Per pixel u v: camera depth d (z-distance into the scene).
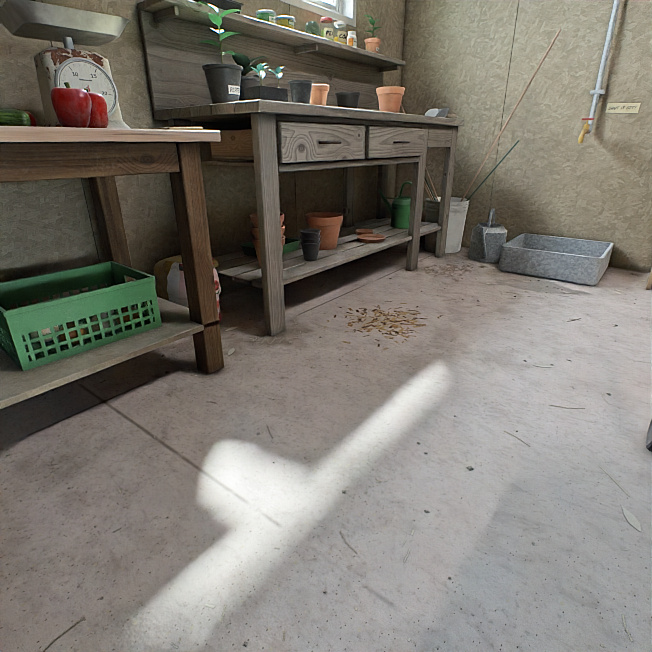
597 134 2.532
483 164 2.693
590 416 1.236
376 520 0.900
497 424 1.204
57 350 1.175
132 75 1.670
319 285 2.408
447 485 0.991
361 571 0.793
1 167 0.897
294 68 2.278
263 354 1.620
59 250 1.614
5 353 1.223
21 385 1.058
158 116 1.745
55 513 0.925
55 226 1.584
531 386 1.391
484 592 0.754
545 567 0.798
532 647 0.671
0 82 1.362
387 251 3.158
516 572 0.789
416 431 1.178
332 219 2.165
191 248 1.308
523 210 2.913
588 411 1.259
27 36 1.166
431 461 1.066
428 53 2.977
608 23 2.349
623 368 1.496
